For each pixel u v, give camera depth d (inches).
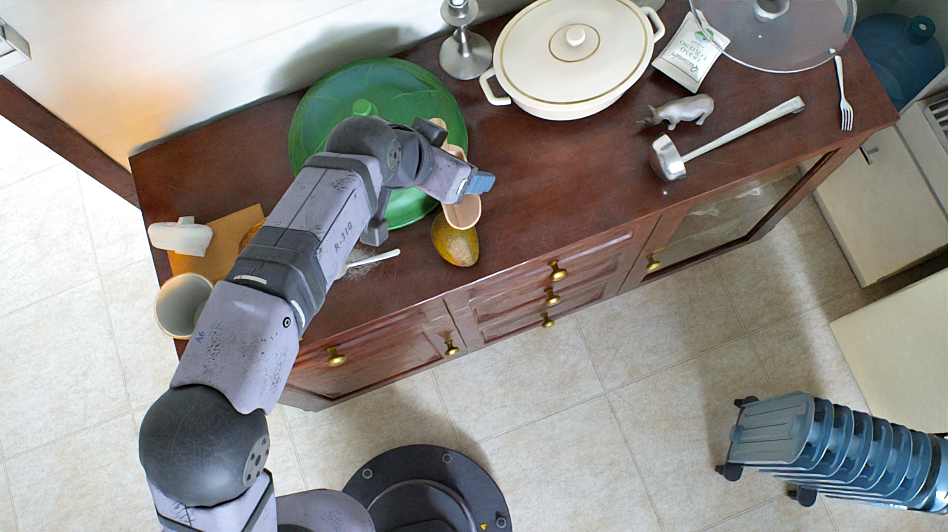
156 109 47.67
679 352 78.35
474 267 46.91
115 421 79.52
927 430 64.38
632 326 79.35
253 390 19.97
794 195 61.49
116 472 78.04
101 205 86.47
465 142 48.75
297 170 49.08
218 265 47.69
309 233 22.59
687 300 79.77
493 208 47.88
